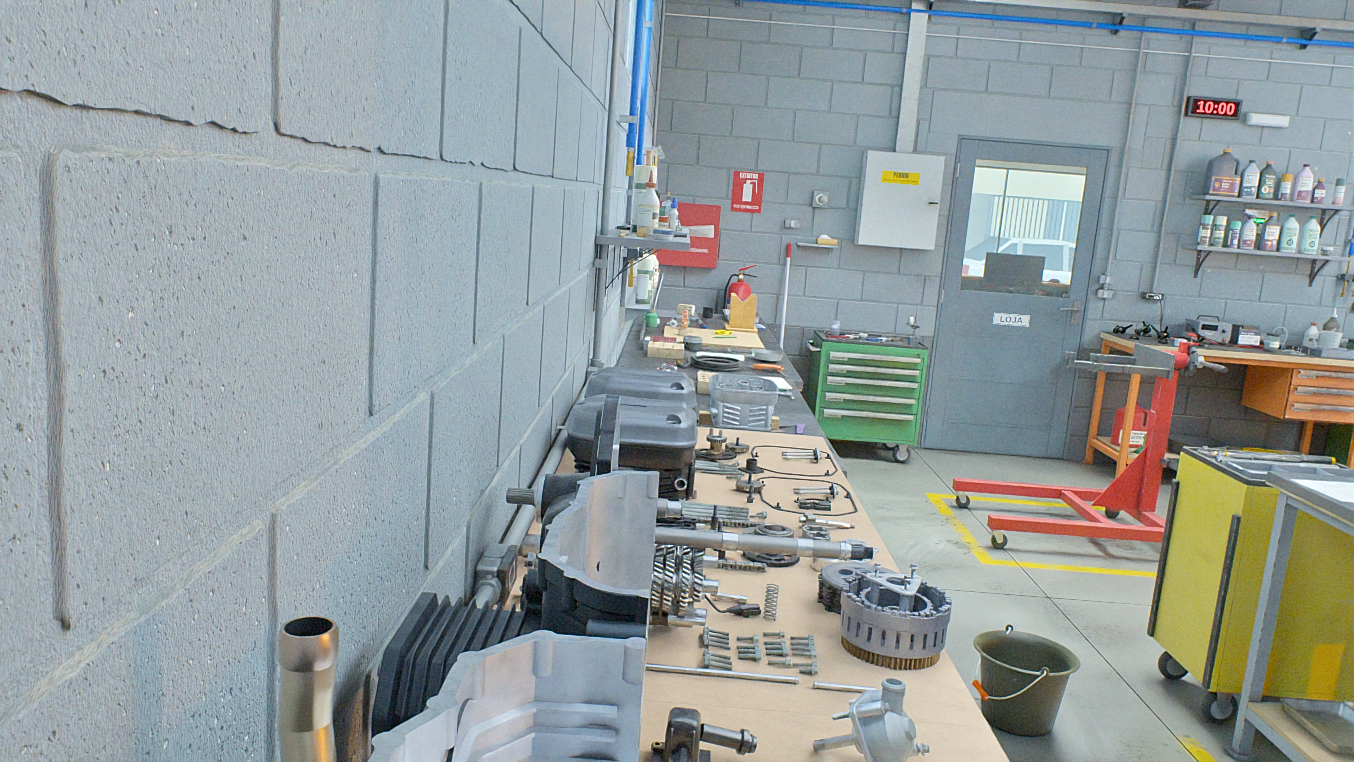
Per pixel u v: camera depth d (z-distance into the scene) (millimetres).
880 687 1238
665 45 6552
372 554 811
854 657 1315
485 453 1289
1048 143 6619
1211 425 6934
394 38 763
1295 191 6533
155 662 467
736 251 6776
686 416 1925
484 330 1221
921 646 1282
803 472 2211
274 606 613
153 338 444
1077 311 6751
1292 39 6436
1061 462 6913
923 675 1279
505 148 1262
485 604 844
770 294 6826
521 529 1472
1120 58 6525
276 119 561
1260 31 6484
